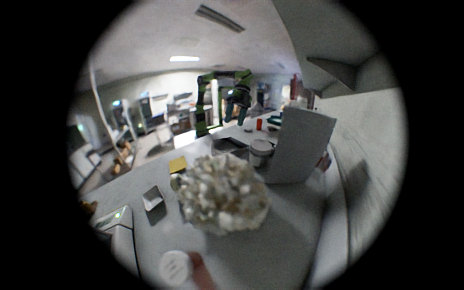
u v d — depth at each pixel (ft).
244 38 4.476
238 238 0.335
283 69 11.717
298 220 0.380
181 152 1.181
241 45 5.779
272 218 0.454
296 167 0.573
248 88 1.023
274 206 0.547
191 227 0.365
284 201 0.570
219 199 0.334
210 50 6.413
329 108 1.184
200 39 3.989
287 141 0.520
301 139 0.461
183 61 7.587
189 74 11.559
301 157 0.518
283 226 0.373
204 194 0.320
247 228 0.404
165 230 0.271
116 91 3.362
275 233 0.338
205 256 0.194
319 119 0.368
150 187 0.558
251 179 0.457
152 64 4.906
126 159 3.044
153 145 6.316
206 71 13.614
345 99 0.513
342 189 0.285
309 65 0.705
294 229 0.325
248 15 1.838
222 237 0.337
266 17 1.809
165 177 0.736
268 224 0.414
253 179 0.501
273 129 1.843
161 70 7.604
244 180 0.418
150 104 7.387
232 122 11.429
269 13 1.463
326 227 0.204
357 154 0.262
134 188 0.452
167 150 5.833
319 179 0.674
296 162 0.549
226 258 0.200
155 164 0.875
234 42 5.193
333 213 0.235
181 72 10.316
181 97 12.426
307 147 0.471
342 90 0.566
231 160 0.455
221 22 2.416
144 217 0.273
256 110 8.597
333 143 0.792
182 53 5.512
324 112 1.578
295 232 0.301
